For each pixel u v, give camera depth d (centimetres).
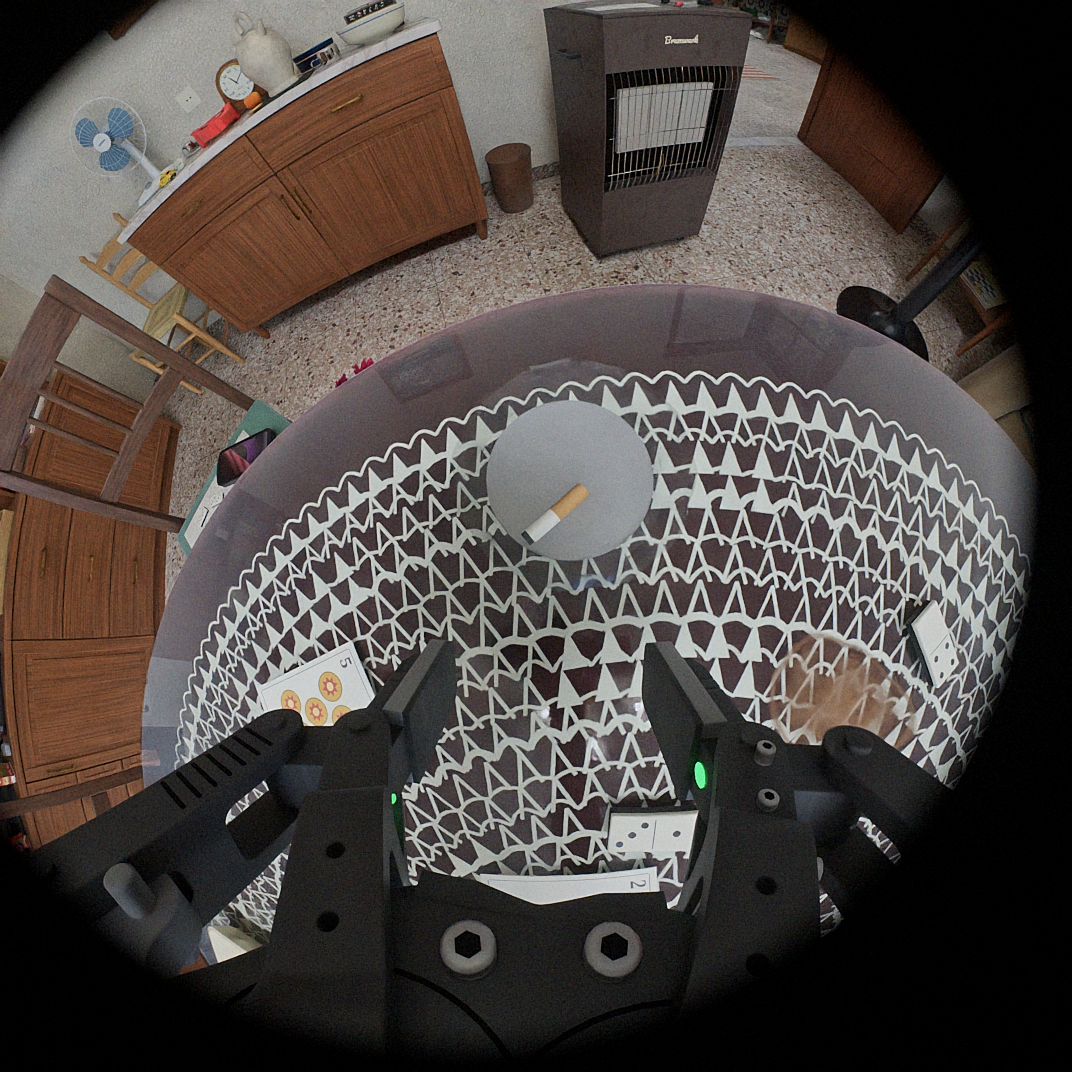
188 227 84.4
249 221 91.6
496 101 93.1
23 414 34.3
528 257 115.9
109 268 109.9
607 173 75.9
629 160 71.5
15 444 34.2
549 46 56.9
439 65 59.2
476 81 84.9
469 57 75.8
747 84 115.2
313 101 61.8
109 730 80.4
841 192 80.9
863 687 9.3
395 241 115.9
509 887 11.6
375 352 124.4
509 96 91.4
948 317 56.0
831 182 83.4
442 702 8.3
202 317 149.8
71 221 80.1
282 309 133.1
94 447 47.5
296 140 71.2
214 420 148.4
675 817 10.2
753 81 114.9
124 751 82.0
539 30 66.5
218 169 70.9
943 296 57.4
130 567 113.0
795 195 88.2
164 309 122.5
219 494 63.4
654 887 9.7
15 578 65.9
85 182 70.1
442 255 129.8
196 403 159.5
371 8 51.2
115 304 129.0
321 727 6.2
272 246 103.8
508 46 72.5
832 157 80.2
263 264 109.7
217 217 85.8
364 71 57.5
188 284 105.4
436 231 114.4
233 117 64.6
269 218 93.2
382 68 57.5
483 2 56.8
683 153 63.2
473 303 116.8
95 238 93.3
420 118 74.0
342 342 132.2
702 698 5.4
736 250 91.2
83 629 85.7
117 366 151.1
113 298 125.3
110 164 59.4
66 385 95.2
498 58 76.8
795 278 81.9
